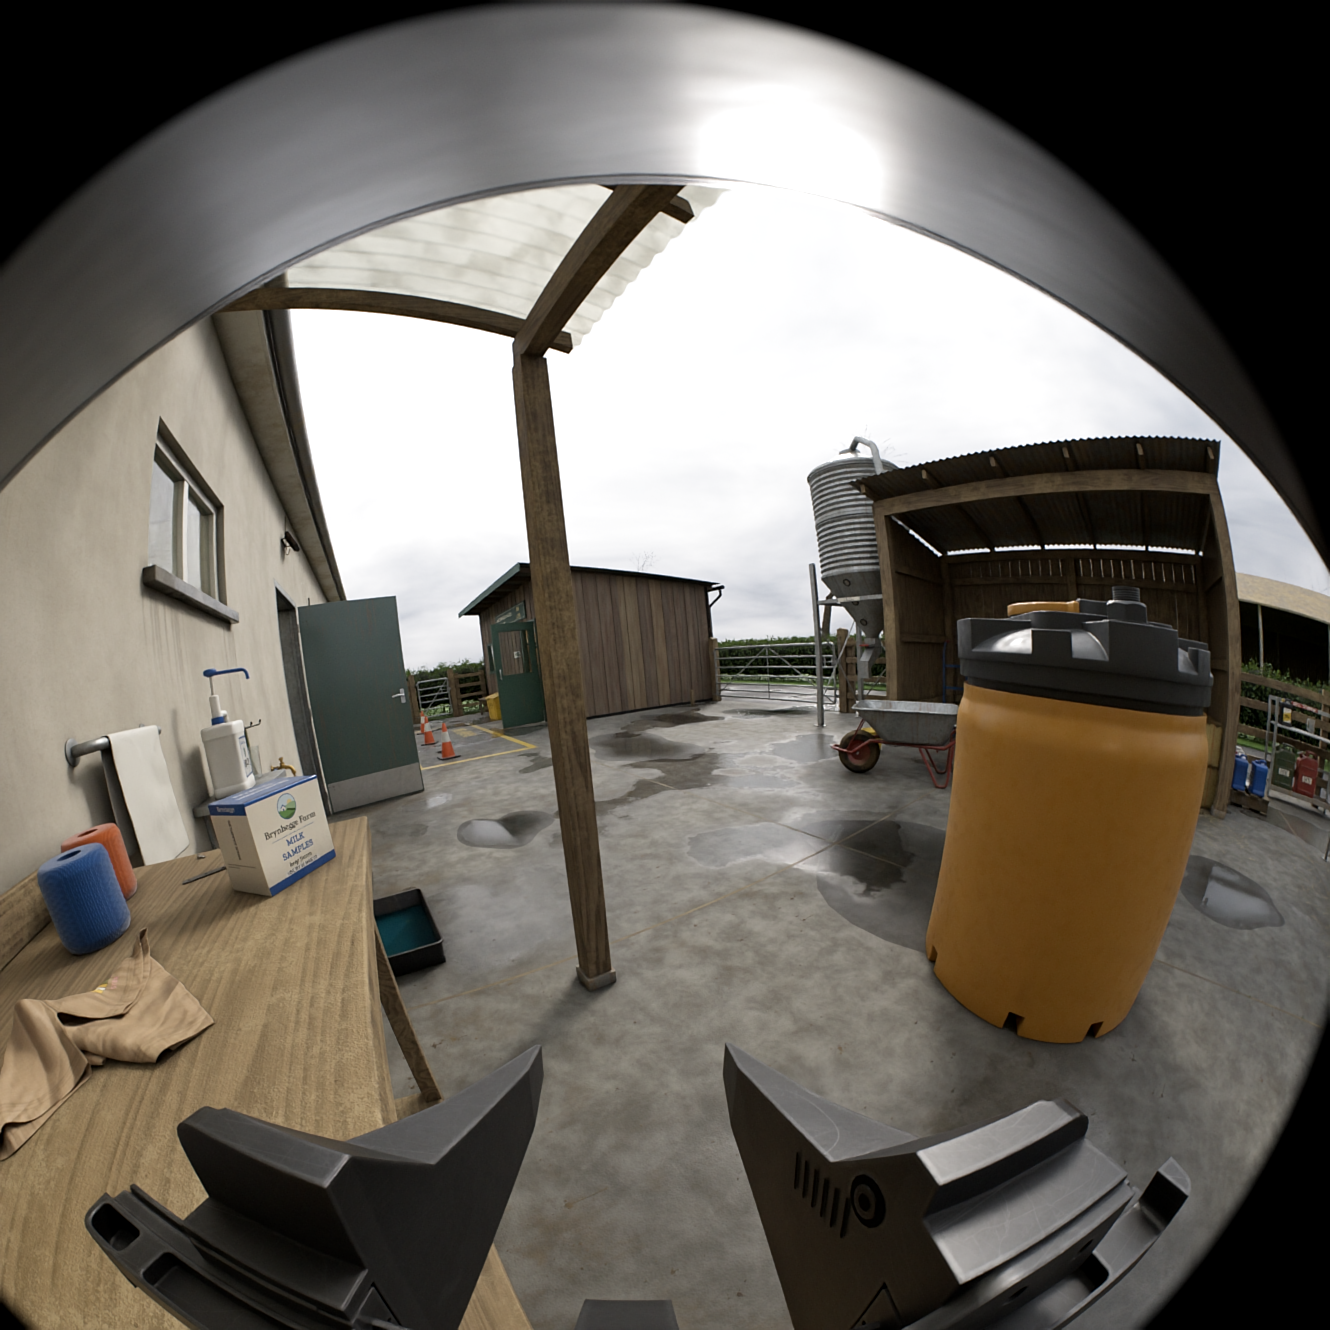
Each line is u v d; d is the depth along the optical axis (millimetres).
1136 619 521
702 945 1710
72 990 248
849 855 2233
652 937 1811
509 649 10579
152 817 744
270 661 2484
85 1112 132
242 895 481
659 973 1581
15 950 269
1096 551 2633
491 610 11359
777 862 2296
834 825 2645
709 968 1566
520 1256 631
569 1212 741
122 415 525
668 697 9520
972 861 1080
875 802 2914
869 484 3635
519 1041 1311
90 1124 126
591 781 1383
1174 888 535
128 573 749
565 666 1279
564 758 1331
